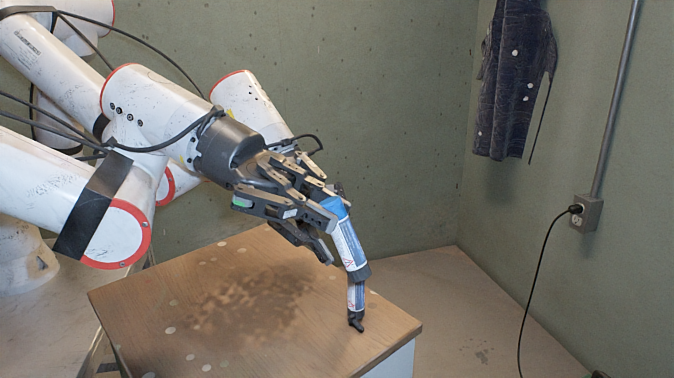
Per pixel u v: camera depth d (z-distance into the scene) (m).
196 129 0.470
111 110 0.503
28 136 1.353
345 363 0.559
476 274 1.810
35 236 0.902
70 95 0.614
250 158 0.482
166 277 0.744
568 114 1.271
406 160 1.781
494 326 1.522
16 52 0.619
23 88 1.299
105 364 1.225
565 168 1.312
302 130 1.606
